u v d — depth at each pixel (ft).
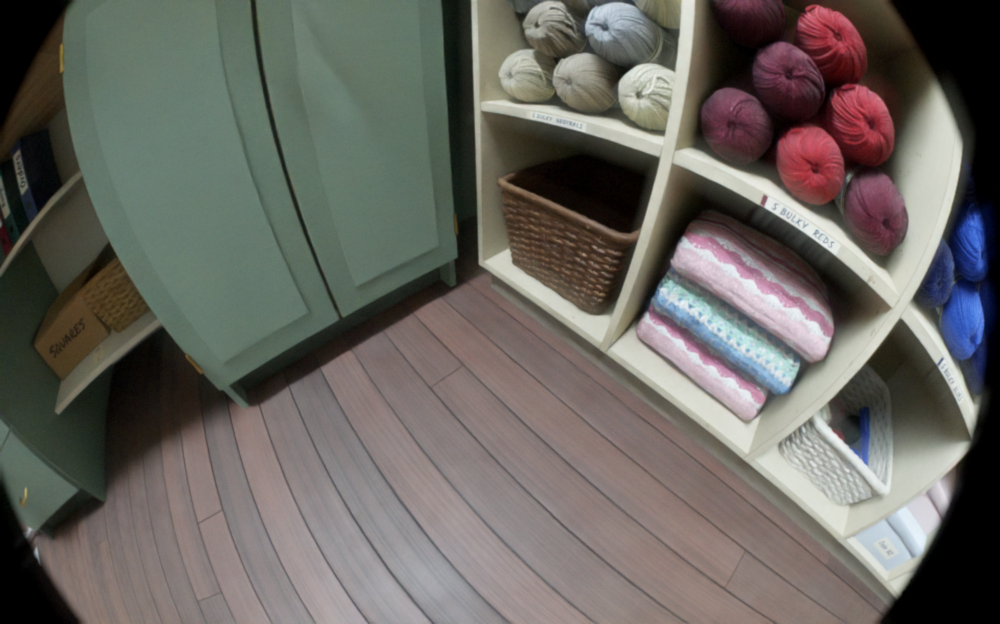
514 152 1.907
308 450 1.560
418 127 1.550
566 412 1.752
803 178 0.599
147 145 0.645
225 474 1.353
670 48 0.949
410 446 1.620
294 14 0.774
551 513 1.329
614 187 2.213
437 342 2.170
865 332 0.520
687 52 0.652
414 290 2.525
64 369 0.828
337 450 1.577
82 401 1.053
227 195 1.056
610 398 1.801
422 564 1.146
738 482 1.256
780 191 0.755
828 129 0.507
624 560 1.093
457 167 2.958
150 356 1.976
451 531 1.278
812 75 0.381
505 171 1.952
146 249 0.843
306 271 1.571
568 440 1.622
